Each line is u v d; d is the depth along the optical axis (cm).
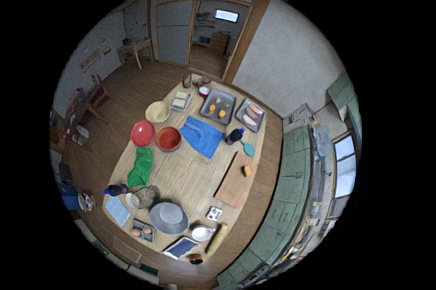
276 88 148.5
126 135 122.9
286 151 140.9
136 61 175.3
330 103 62.3
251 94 198.7
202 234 31.2
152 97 158.1
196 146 49.9
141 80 173.3
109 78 167.0
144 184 37.1
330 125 65.3
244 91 201.3
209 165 47.5
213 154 50.1
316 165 79.1
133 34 113.6
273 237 53.7
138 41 134.4
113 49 111.7
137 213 30.1
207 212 37.9
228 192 41.7
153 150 45.2
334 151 48.7
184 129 52.3
